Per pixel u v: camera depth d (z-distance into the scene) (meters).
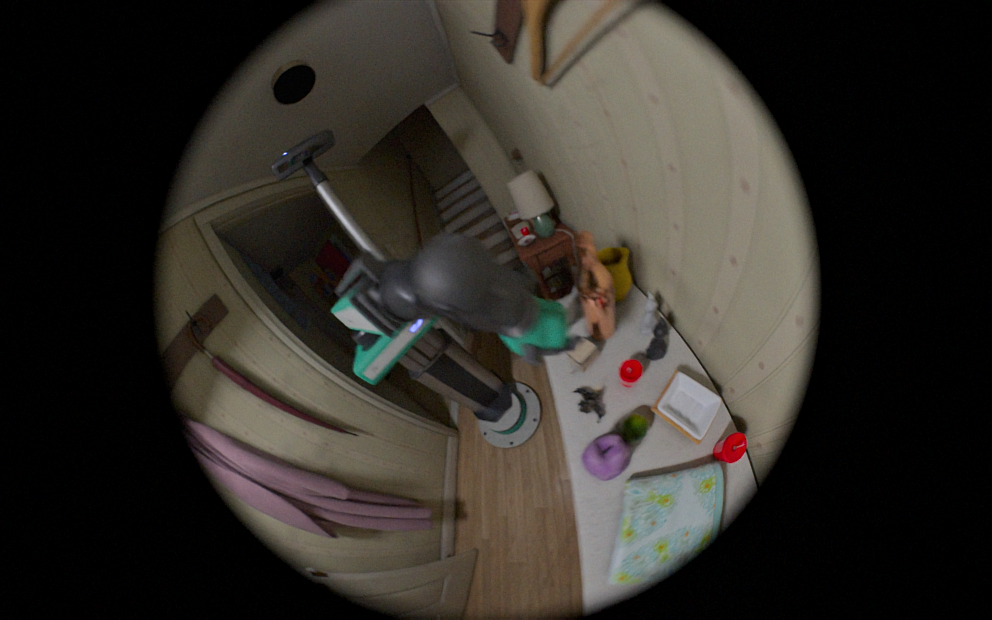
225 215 0.247
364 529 0.267
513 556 0.336
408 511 0.424
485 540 0.462
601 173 0.366
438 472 0.819
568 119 0.330
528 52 0.213
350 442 0.534
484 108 0.969
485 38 0.253
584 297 0.338
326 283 2.248
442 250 0.131
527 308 0.182
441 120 1.185
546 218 0.889
